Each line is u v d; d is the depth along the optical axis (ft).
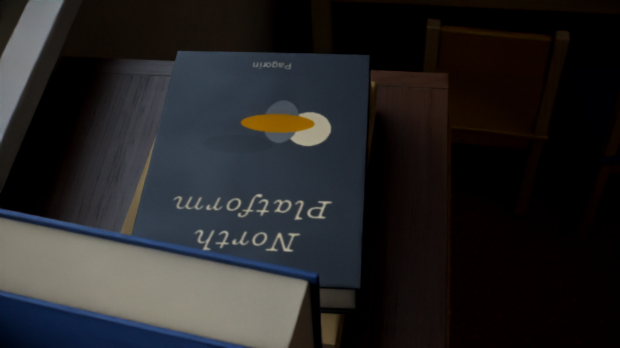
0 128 1.836
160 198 1.753
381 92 2.197
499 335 5.686
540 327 5.711
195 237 1.688
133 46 3.081
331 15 5.923
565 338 5.650
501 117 5.684
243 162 1.806
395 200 1.975
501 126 5.633
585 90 5.813
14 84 1.921
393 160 2.051
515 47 5.085
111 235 1.044
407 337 1.751
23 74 1.941
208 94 1.938
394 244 1.898
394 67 7.346
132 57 3.078
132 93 2.232
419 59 7.397
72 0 2.141
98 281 1.013
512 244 6.143
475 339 5.675
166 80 2.257
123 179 2.048
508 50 5.113
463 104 5.773
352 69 1.971
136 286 1.007
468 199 6.416
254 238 1.681
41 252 1.043
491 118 5.682
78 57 2.330
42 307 0.989
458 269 6.028
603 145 5.407
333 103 1.904
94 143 2.126
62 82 2.270
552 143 6.498
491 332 5.703
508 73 5.254
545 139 5.573
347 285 1.605
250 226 1.699
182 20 3.747
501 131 5.608
